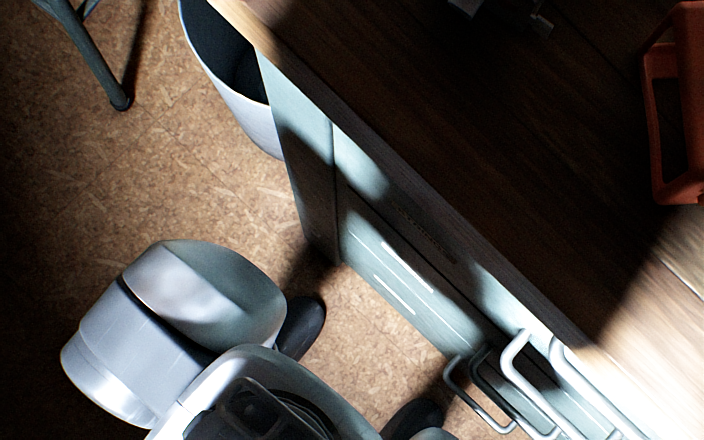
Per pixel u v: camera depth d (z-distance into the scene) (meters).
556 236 0.368
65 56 1.211
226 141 1.237
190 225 1.220
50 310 1.182
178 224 1.217
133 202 1.210
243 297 0.563
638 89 0.379
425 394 1.254
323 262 1.245
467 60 0.368
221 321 0.541
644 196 0.375
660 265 0.374
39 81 1.203
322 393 0.490
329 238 1.051
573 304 0.367
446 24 0.368
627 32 0.380
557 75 0.374
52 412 1.172
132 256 1.204
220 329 0.542
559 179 0.370
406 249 0.758
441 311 0.886
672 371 0.371
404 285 0.932
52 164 1.197
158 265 0.534
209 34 1.084
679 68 0.334
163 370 0.510
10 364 1.168
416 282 0.858
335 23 0.360
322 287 1.242
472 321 0.799
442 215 0.386
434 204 0.381
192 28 0.995
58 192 1.195
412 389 1.252
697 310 0.375
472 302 0.727
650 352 0.371
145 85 1.225
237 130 1.241
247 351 0.479
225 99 1.048
